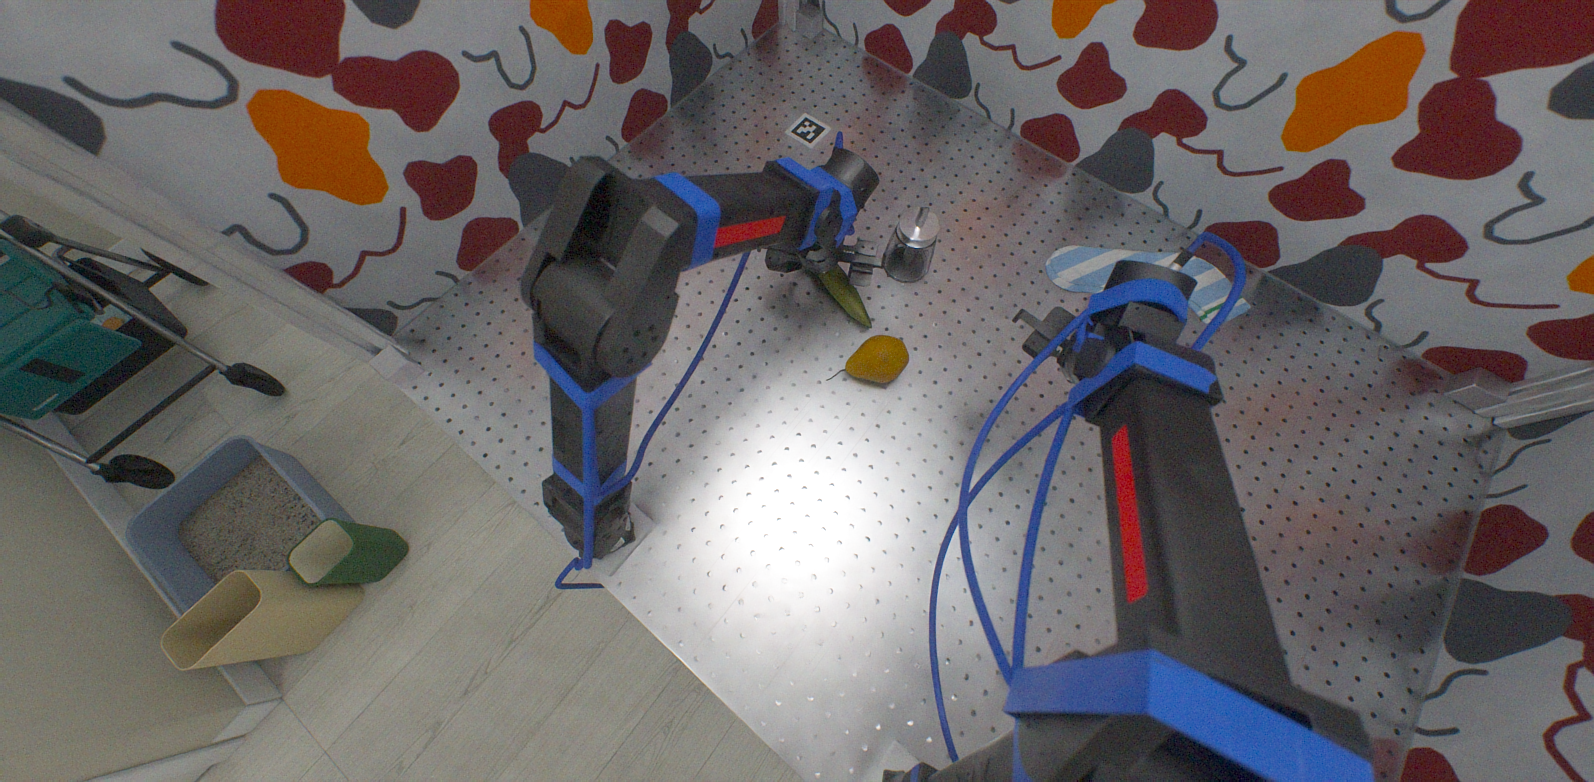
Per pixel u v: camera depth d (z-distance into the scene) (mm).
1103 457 346
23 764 902
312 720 1326
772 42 960
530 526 1506
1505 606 569
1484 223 588
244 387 1654
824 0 926
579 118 760
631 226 328
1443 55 517
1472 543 639
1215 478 291
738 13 885
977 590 360
